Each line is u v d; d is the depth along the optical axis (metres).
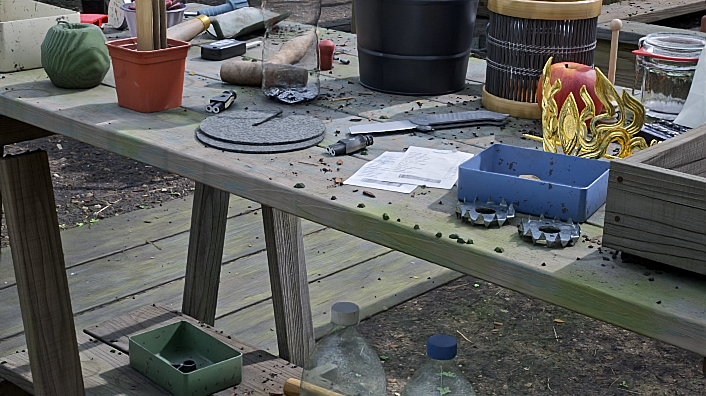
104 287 2.738
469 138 1.148
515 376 2.357
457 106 1.274
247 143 1.095
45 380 1.442
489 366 2.397
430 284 2.801
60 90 1.290
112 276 2.802
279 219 1.714
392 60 1.297
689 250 0.795
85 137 1.175
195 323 1.849
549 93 1.025
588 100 0.993
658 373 2.387
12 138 1.408
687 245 0.795
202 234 1.837
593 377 2.365
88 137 1.172
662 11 2.878
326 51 1.411
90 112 1.204
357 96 1.300
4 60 1.356
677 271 0.830
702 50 1.201
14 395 1.724
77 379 1.476
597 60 2.675
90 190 3.412
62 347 1.457
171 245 3.005
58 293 1.447
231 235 3.086
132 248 2.992
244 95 1.290
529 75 1.212
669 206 0.797
